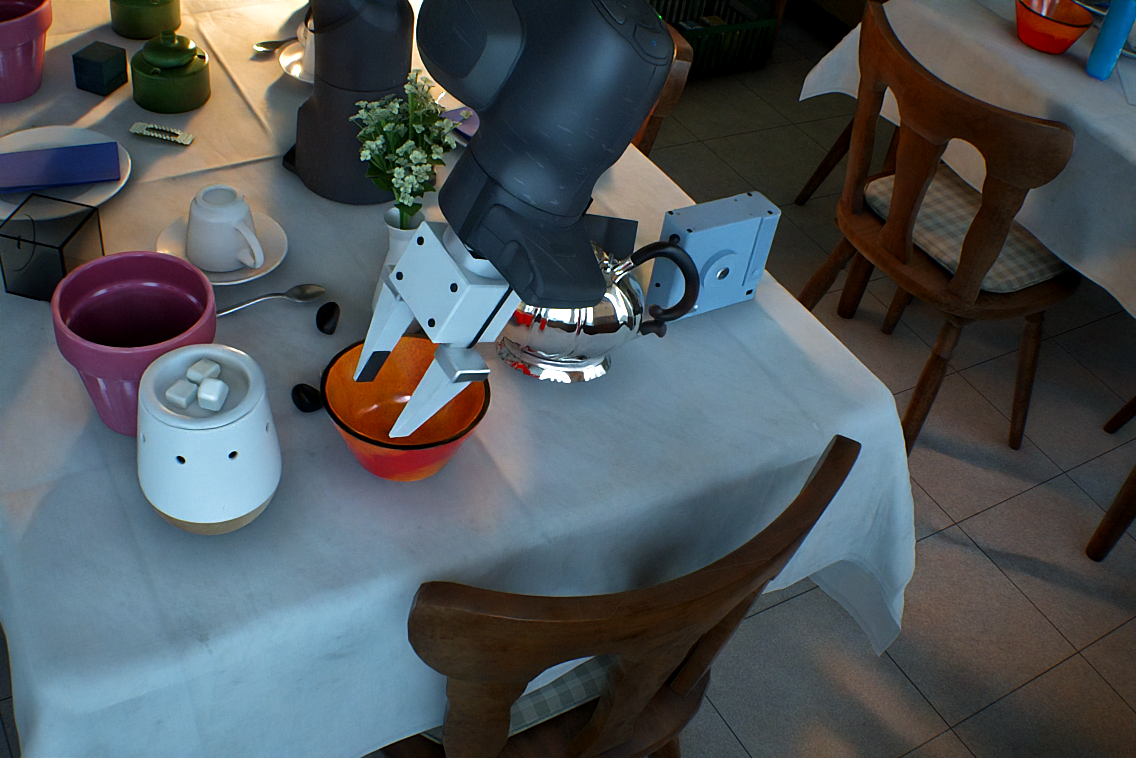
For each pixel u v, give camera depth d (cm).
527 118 70.2
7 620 91.2
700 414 115.7
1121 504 202.9
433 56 73.9
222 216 117.0
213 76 152.7
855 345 251.8
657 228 139.1
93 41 156.5
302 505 100.1
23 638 86.6
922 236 198.6
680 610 92.9
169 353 91.6
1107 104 187.5
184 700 88.6
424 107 105.2
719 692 180.9
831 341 127.4
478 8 71.0
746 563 95.7
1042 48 198.8
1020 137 164.8
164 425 86.5
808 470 116.7
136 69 141.5
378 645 98.0
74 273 99.3
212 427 86.7
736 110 324.9
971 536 213.4
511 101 71.0
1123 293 183.3
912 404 203.8
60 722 83.6
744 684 182.6
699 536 114.1
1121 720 185.7
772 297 132.0
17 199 125.8
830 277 216.8
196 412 89.5
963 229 201.4
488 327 81.3
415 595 88.5
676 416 115.0
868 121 192.2
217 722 91.9
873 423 119.8
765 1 388.0
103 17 162.2
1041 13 204.7
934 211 204.7
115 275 103.2
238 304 117.3
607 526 105.2
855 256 248.8
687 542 113.8
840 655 189.2
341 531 98.6
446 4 73.1
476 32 71.2
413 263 80.0
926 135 177.0
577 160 71.2
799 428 116.2
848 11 355.4
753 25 332.6
